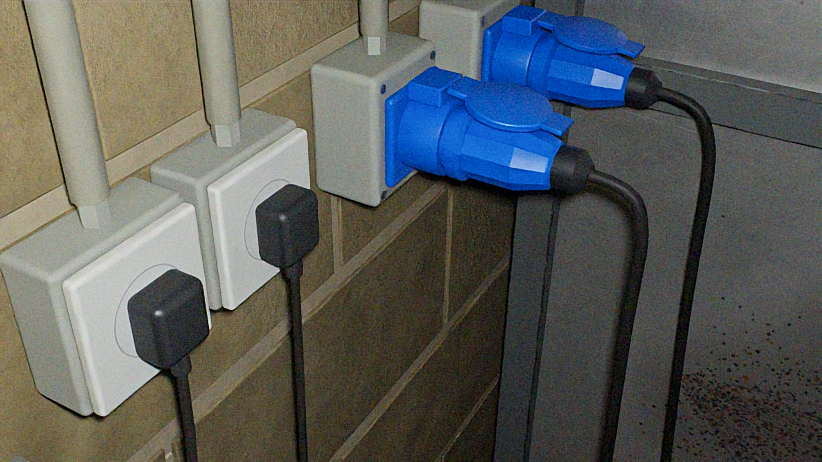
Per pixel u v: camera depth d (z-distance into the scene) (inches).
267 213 19.76
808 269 31.16
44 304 16.37
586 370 38.54
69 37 15.12
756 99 28.54
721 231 32.15
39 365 17.66
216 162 19.45
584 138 33.15
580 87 27.36
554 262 36.62
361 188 24.72
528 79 28.18
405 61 23.96
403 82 24.04
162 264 17.82
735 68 29.10
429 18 27.95
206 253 19.76
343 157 24.50
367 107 23.23
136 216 17.59
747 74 28.99
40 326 16.86
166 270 17.98
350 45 24.67
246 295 20.81
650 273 34.53
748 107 28.79
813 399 33.55
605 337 37.15
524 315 37.85
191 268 18.70
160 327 16.91
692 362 35.53
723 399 35.53
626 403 38.29
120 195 18.24
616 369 25.33
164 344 17.15
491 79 28.58
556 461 42.20
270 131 20.71
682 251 33.35
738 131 30.06
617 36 27.10
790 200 30.29
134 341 17.52
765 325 33.08
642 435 38.70
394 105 23.31
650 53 30.30
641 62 30.00
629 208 33.61
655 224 33.38
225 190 18.95
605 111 32.19
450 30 27.77
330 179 25.16
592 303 36.64
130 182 18.68
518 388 40.11
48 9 14.69
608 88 27.03
